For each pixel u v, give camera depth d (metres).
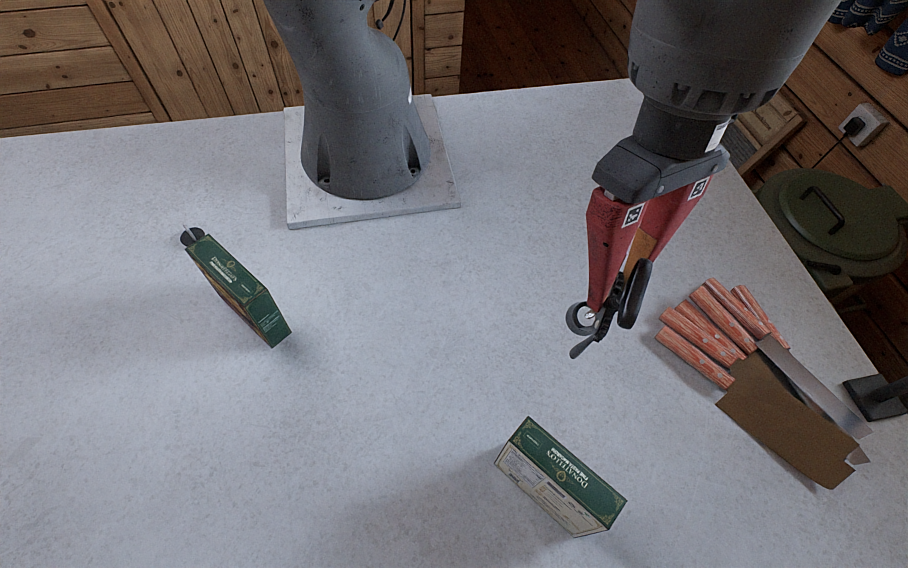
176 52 1.490
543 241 0.819
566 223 0.843
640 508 0.602
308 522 0.579
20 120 1.546
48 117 1.560
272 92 1.690
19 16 1.306
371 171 0.795
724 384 0.671
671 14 0.267
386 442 0.632
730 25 0.252
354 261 0.783
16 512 0.573
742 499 0.612
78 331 0.699
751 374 0.675
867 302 1.428
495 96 1.020
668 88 0.290
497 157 0.923
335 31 0.592
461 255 0.797
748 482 0.623
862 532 0.597
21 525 0.566
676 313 0.726
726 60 0.264
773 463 0.638
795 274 0.803
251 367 0.680
